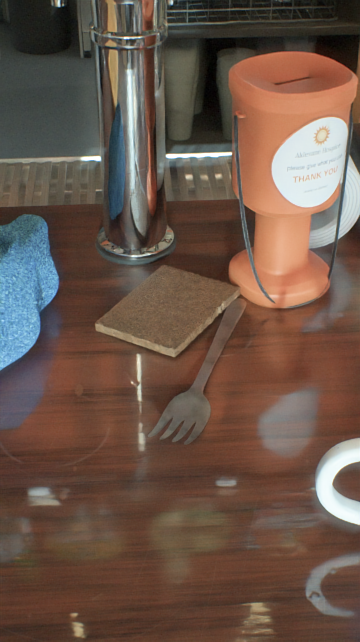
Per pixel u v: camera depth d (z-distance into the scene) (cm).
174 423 68.7
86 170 112.7
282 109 70.4
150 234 87.0
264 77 74.2
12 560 58.8
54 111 389.3
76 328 79.1
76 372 74.3
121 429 68.8
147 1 74.7
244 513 62.1
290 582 57.4
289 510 62.3
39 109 391.0
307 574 57.9
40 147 360.8
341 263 87.6
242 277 82.6
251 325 79.5
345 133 74.5
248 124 73.4
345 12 207.6
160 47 78.1
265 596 56.6
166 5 197.2
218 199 103.5
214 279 85.4
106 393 72.1
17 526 61.1
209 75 253.0
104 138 82.2
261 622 55.0
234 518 61.7
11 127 376.1
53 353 76.3
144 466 65.6
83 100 399.0
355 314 80.8
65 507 62.5
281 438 68.0
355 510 58.9
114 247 87.8
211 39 253.9
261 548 59.6
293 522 61.4
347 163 79.7
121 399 71.6
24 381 73.3
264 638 54.2
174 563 58.6
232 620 55.2
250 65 75.7
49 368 74.7
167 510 62.3
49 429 68.8
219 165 113.7
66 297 82.9
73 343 77.4
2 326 71.8
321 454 66.6
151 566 58.4
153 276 84.3
